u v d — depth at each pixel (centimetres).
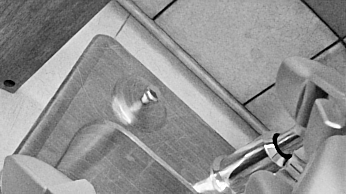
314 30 75.2
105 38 74.1
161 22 80.0
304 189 18.9
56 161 61.4
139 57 77.0
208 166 75.2
